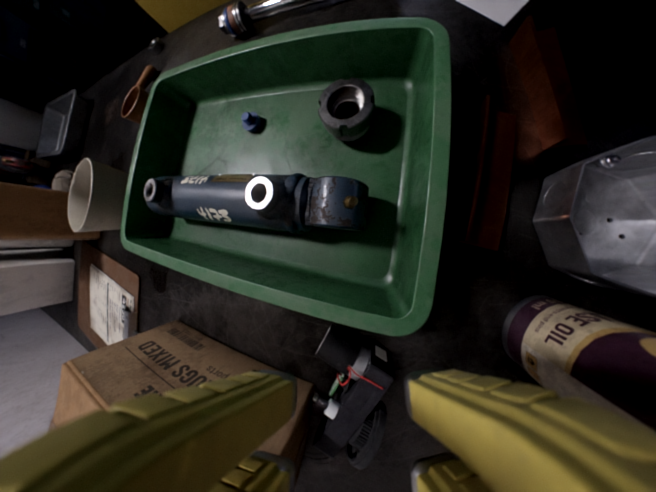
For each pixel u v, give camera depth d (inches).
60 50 83.28
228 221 6.42
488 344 5.32
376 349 5.83
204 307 8.54
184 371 5.91
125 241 7.47
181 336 7.76
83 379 4.25
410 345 6.02
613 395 2.31
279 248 7.40
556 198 4.31
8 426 9.05
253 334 7.71
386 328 4.29
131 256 10.62
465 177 5.73
